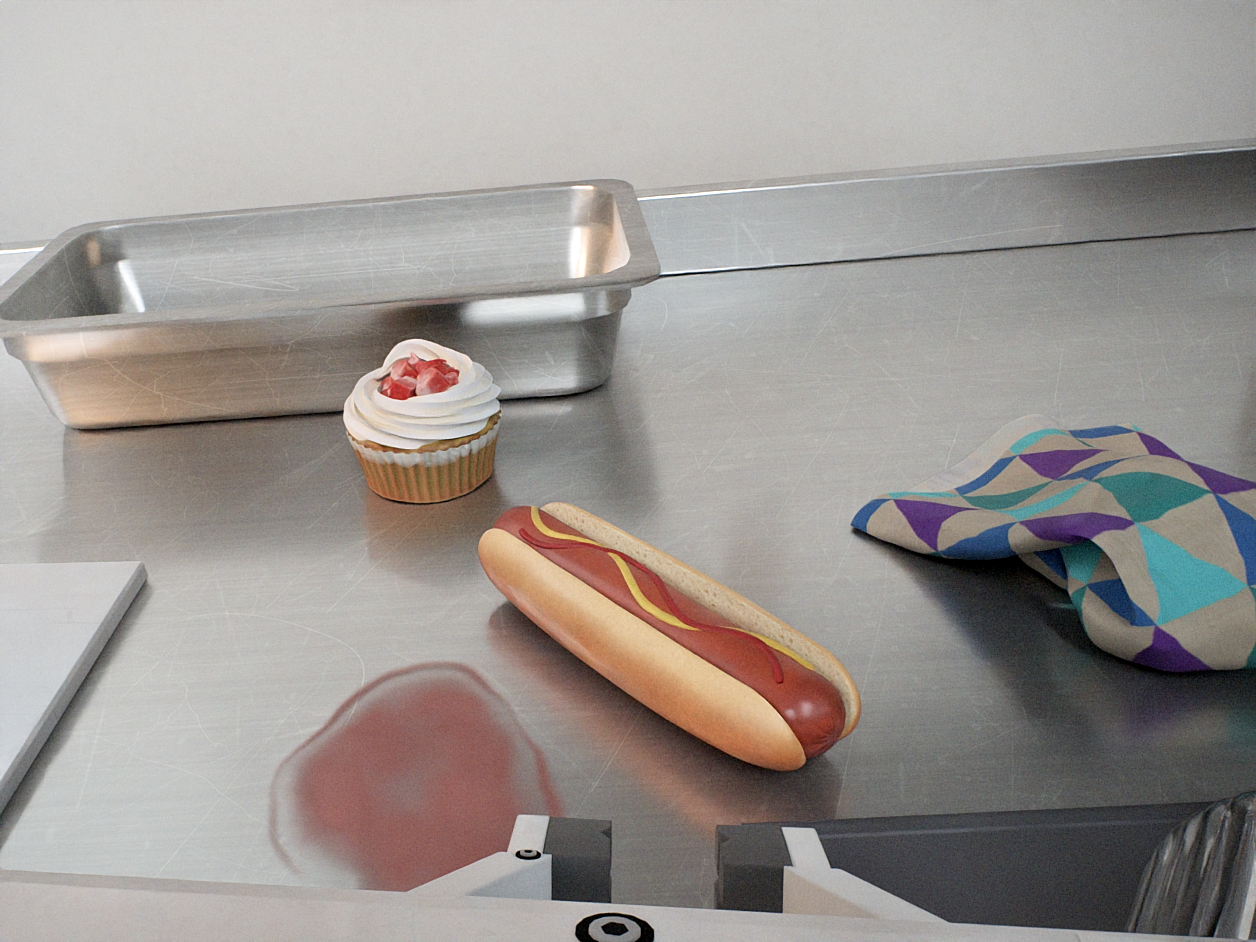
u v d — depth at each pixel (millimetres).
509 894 153
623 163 688
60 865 319
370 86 669
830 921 123
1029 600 382
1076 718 332
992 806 307
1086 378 519
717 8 643
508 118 676
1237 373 510
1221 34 644
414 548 446
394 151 688
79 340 528
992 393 515
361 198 703
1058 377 522
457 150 687
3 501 512
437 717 357
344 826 321
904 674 356
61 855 322
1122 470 371
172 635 410
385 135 683
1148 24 642
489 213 646
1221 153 640
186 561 453
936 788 314
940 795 312
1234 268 615
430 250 653
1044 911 274
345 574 434
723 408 526
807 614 387
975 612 379
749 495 457
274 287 664
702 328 611
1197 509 348
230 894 129
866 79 660
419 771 337
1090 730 328
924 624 376
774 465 476
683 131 678
